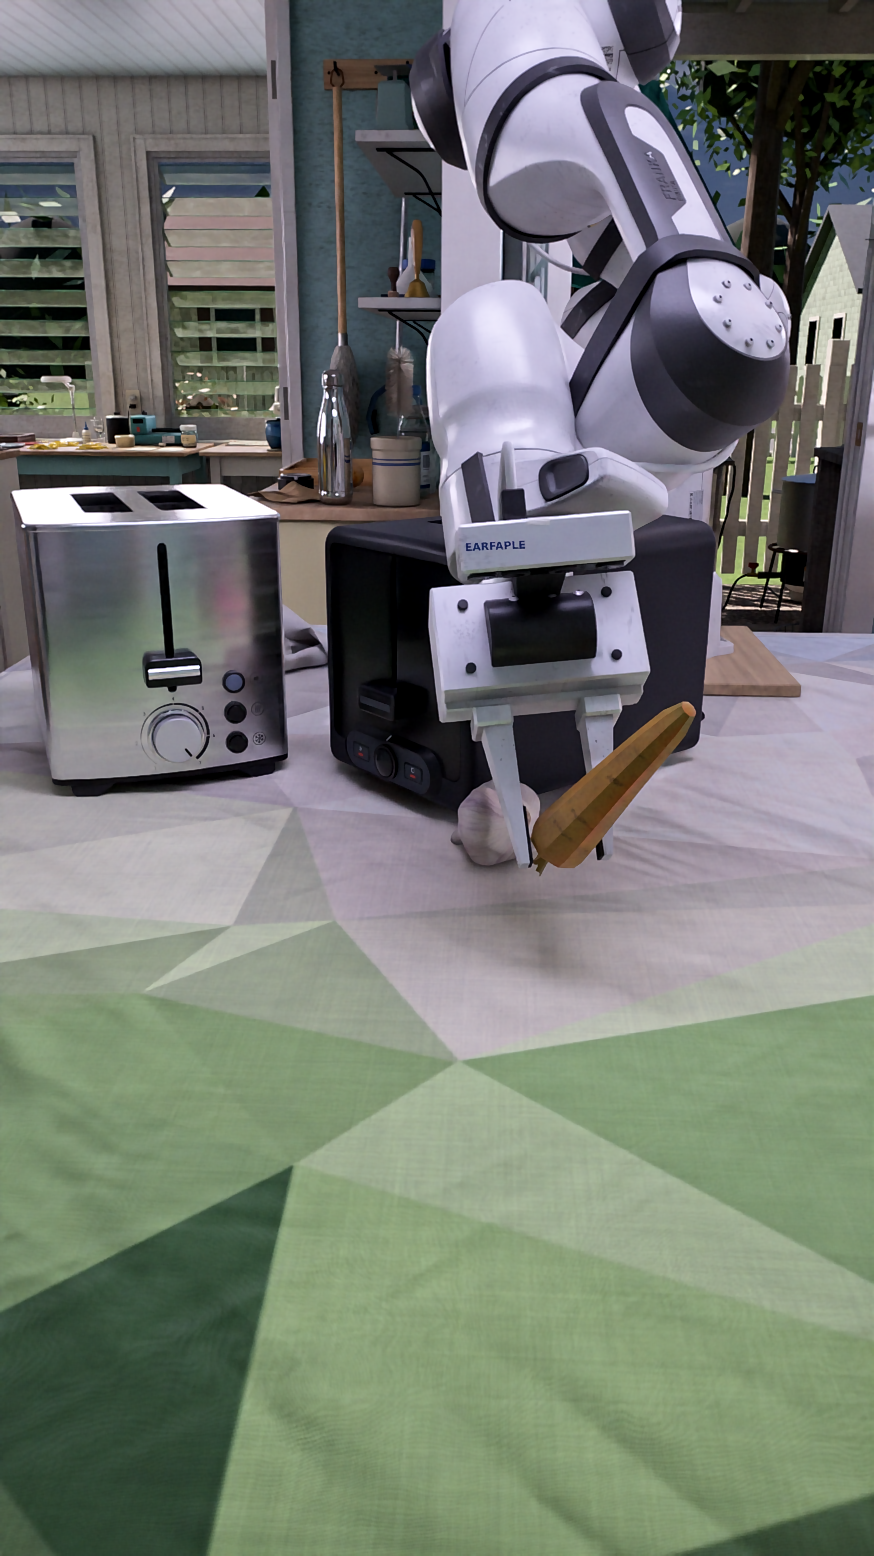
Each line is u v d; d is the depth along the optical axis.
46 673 0.861
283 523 2.345
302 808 0.876
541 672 0.641
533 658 0.638
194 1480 0.351
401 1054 0.567
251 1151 0.497
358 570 0.868
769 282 1.099
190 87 5.343
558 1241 0.447
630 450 0.698
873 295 3.019
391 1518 0.340
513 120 0.762
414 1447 0.362
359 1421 0.371
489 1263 0.436
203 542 0.861
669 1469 0.356
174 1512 0.341
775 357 0.652
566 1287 0.425
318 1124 0.515
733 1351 0.398
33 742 1.021
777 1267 0.435
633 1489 0.349
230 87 5.335
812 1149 0.501
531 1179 0.481
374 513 2.316
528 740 0.845
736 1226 0.456
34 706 1.126
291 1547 0.332
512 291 0.700
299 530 2.348
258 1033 0.584
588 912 0.714
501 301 0.694
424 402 3.122
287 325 3.060
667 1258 0.439
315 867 0.774
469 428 0.678
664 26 0.869
